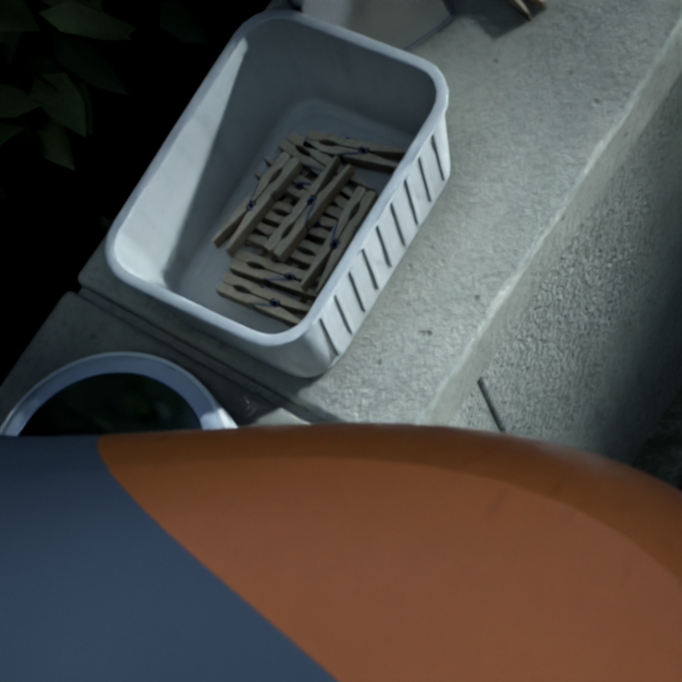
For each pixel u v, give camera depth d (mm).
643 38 1074
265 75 1080
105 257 1026
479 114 1088
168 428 1013
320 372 1053
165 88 1679
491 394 1197
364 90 1069
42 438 407
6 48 1297
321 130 1108
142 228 1045
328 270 1041
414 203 1034
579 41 1085
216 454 366
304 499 346
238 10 1713
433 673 321
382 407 1047
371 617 329
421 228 1075
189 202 1072
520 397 1247
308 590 336
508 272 1052
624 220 1244
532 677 316
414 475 343
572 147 1065
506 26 1102
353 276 1003
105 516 360
